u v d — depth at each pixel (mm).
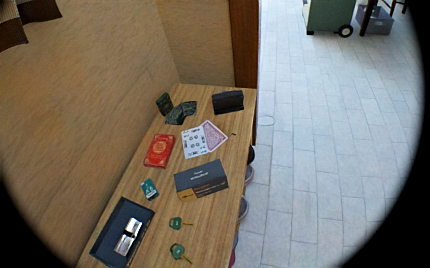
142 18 543
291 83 1247
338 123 972
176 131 555
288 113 1079
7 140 245
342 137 910
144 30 557
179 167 472
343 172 790
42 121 302
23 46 263
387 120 917
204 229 364
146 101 594
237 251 659
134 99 539
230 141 502
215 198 405
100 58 416
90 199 406
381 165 765
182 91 679
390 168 742
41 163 300
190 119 579
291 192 779
